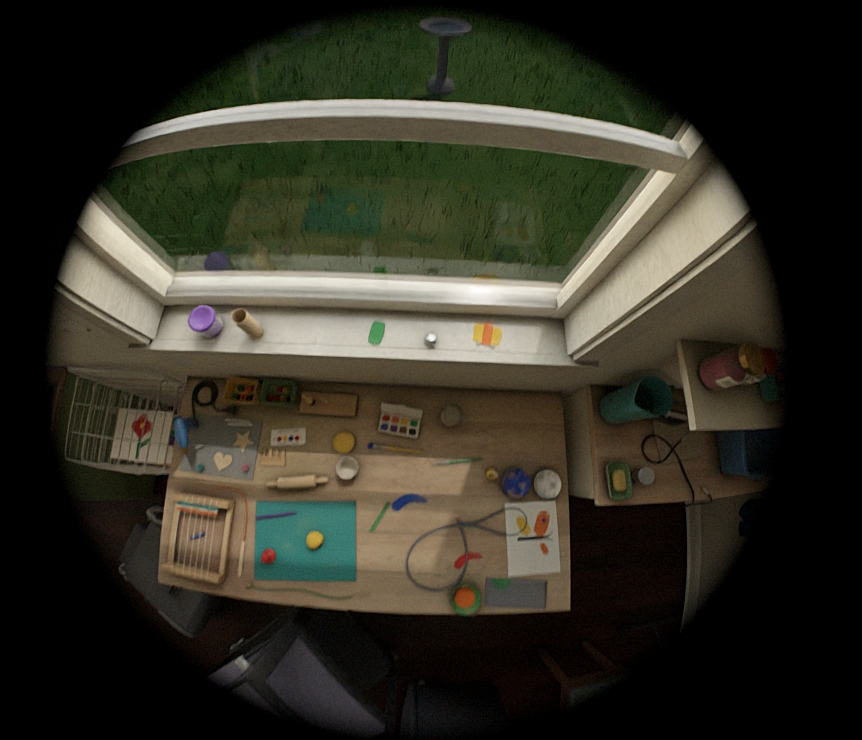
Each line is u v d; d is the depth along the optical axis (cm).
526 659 157.9
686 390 68.8
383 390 123.5
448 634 161.8
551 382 113.6
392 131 39.5
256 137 39.8
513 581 105.3
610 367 94.8
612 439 108.1
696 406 66.7
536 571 106.5
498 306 84.7
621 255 60.9
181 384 125.6
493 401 123.3
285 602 101.8
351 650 142.4
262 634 142.8
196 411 119.5
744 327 62.6
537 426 120.9
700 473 104.9
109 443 145.9
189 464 113.5
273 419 119.5
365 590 103.9
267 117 37.3
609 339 70.9
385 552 107.6
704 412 66.3
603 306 69.5
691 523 176.1
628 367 94.0
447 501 112.8
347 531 109.0
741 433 95.1
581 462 115.8
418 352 85.5
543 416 122.0
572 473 122.0
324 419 119.9
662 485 103.7
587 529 178.5
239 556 105.5
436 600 103.5
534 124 37.7
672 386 91.8
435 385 124.0
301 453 116.3
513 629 162.8
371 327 86.8
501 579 105.4
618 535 177.5
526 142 40.0
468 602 102.9
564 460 117.6
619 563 172.9
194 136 38.5
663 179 44.1
